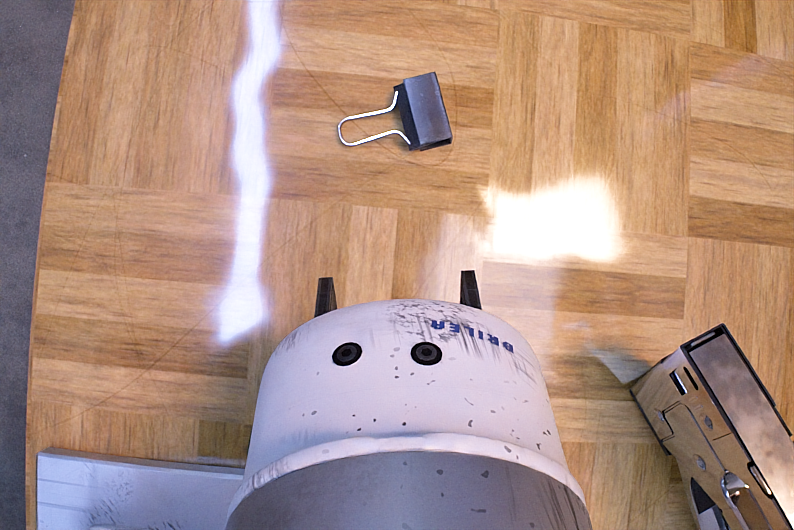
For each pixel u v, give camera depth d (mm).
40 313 269
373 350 134
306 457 102
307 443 118
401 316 143
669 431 264
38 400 267
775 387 303
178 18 282
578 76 300
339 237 285
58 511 252
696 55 308
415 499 92
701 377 218
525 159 295
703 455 238
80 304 271
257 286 280
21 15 996
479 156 293
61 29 1003
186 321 276
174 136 279
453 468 97
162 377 273
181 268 277
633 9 305
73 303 271
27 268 979
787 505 195
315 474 99
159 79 280
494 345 141
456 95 293
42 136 992
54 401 267
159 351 274
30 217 983
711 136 306
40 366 268
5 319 970
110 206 275
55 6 1003
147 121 278
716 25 310
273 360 149
